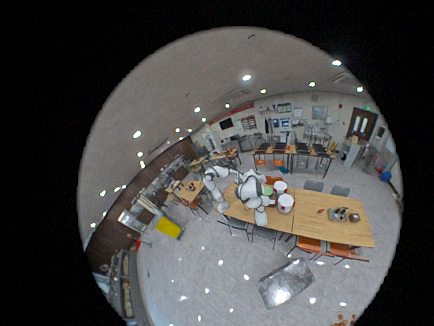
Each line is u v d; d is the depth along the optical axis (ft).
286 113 8.077
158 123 2.988
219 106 6.721
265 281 2.809
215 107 6.517
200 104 4.142
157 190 13.025
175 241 7.106
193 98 2.864
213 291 3.679
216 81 2.162
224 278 4.144
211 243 6.010
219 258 5.100
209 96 3.515
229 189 5.495
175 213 10.284
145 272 5.150
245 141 13.450
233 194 5.071
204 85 2.138
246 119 11.153
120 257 4.278
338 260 2.455
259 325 1.930
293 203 2.831
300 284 2.204
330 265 2.561
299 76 2.044
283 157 10.433
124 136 1.403
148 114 1.680
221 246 5.649
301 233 2.577
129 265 4.827
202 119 9.313
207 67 1.120
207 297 3.444
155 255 6.527
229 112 10.957
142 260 6.425
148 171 11.578
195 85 1.858
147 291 3.594
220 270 4.538
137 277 4.595
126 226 8.132
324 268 2.646
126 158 2.851
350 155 4.585
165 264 5.557
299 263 2.778
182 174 17.691
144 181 11.179
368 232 1.153
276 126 10.260
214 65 1.125
